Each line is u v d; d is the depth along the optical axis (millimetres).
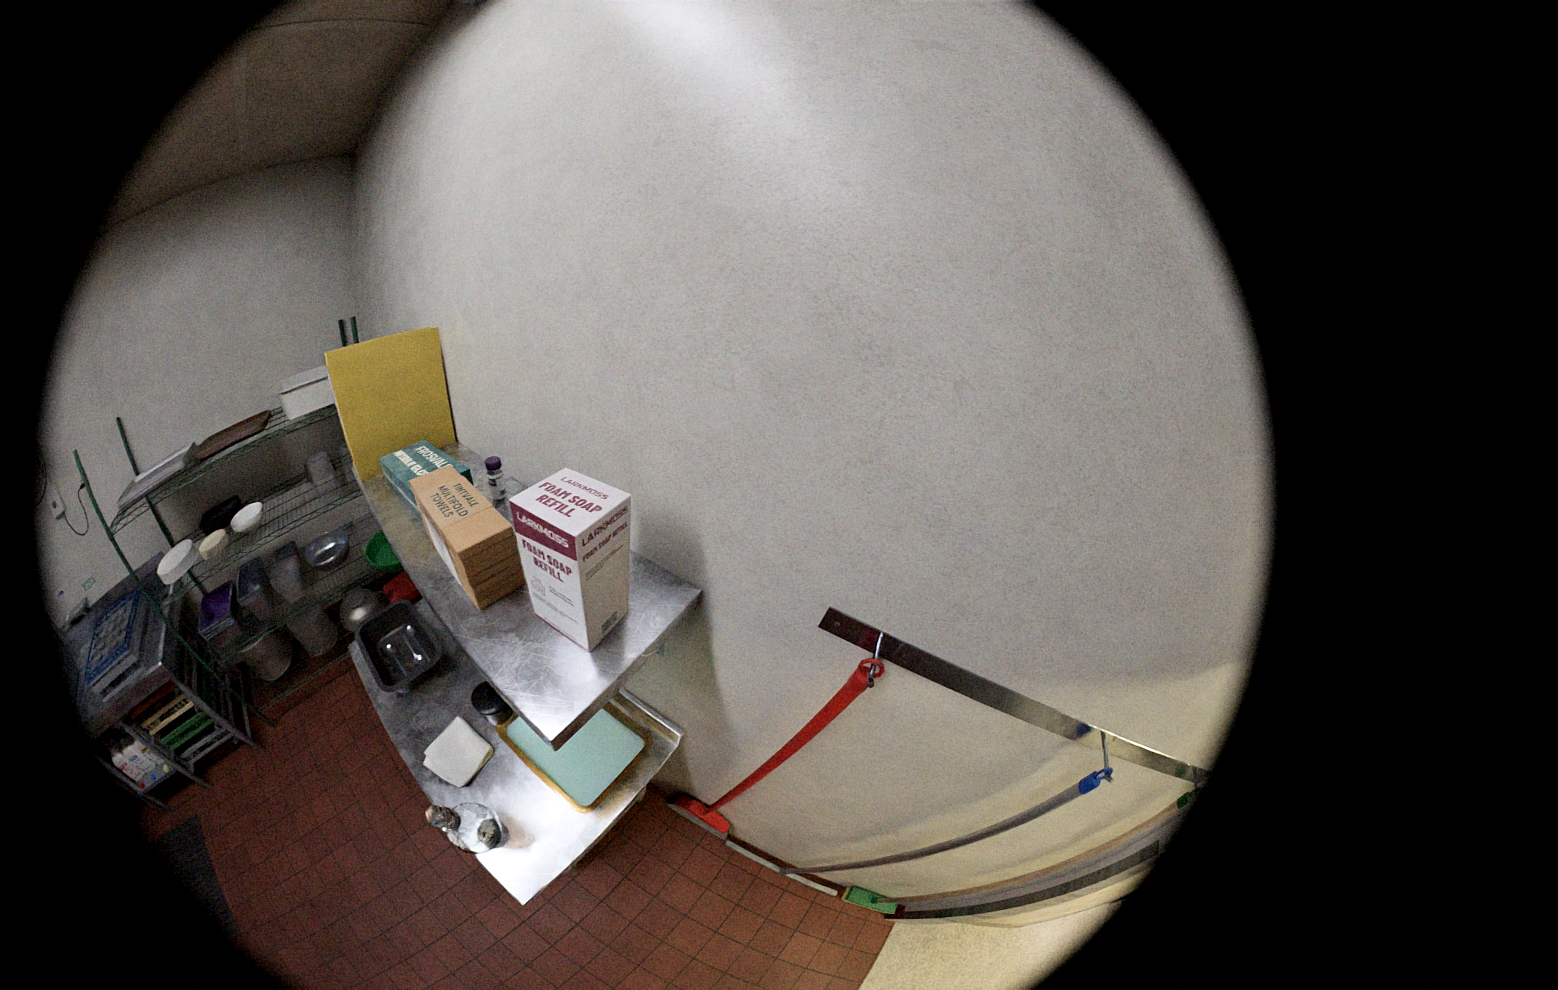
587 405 501
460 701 820
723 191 261
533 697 342
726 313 321
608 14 174
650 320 378
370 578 2004
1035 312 148
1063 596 190
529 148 352
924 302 208
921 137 135
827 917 685
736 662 532
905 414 257
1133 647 121
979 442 220
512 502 336
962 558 261
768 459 362
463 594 455
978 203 138
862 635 362
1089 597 167
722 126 222
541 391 556
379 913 478
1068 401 152
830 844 635
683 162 264
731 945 638
